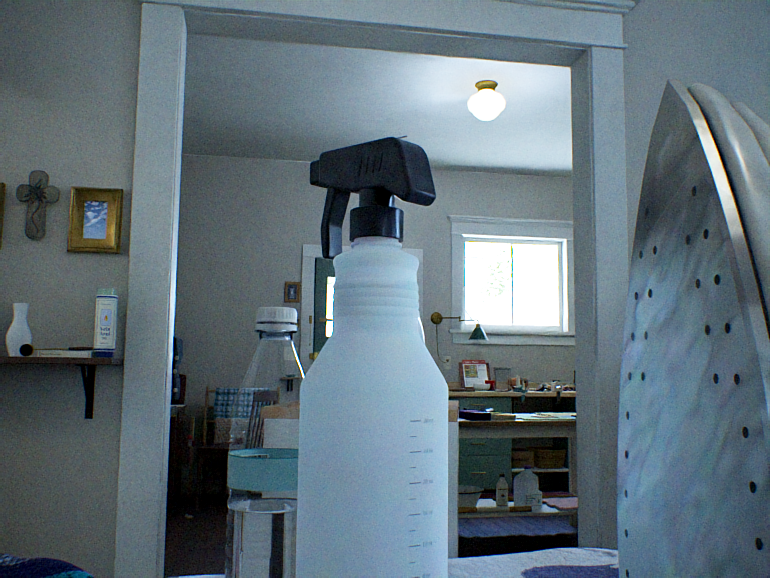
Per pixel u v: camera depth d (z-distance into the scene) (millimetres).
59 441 2161
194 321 6248
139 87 2291
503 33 2522
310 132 5759
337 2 2437
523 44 2579
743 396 238
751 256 249
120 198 2238
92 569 2141
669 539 282
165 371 2232
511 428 4367
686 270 273
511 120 5429
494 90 4712
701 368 262
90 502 2159
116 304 2166
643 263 306
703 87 291
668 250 286
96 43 2301
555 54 2657
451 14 2507
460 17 2512
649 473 299
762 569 227
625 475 320
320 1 2427
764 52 2748
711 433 255
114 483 2176
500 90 4849
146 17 2318
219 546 4341
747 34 2742
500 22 2538
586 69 2621
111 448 2185
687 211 273
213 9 2361
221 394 6019
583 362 2573
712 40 2712
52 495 2142
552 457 6312
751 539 232
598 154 2556
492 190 6866
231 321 6304
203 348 6238
